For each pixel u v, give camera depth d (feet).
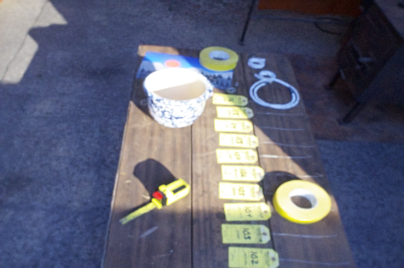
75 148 6.793
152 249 2.932
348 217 6.387
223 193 3.380
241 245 3.042
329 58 9.877
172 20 10.390
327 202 3.300
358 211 6.498
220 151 3.735
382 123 8.233
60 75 8.192
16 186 6.097
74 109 7.496
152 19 10.310
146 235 3.010
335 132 7.855
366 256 5.902
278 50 9.894
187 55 4.858
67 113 7.396
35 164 6.447
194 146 3.749
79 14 10.078
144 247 2.936
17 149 6.632
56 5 10.282
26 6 10.075
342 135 7.813
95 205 6.011
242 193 3.403
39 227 5.640
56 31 9.383
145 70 4.529
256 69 4.809
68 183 6.248
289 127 4.102
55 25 9.571
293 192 3.385
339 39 10.484
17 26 9.353
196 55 4.883
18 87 7.773
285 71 4.849
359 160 7.369
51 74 8.183
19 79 7.952
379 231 6.257
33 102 7.509
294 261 2.994
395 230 6.306
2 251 5.321
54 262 5.293
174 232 3.056
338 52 9.681
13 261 5.239
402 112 8.590
